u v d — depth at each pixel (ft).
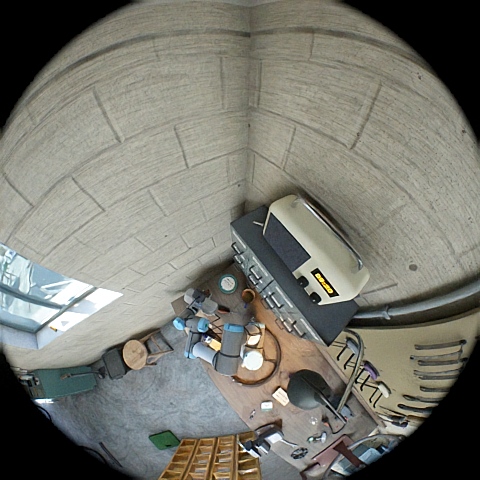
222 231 2.304
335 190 0.801
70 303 1.620
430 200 0.335
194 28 0.329
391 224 0.571
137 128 0.679
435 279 0.386
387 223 0.591
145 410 3.018
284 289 1.143
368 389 1.104
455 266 0.262
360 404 1.448
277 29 0.343
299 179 1.013
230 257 3.461
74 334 1.638
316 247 0.789
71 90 0.252
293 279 1.185
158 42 0.327
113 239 1.151
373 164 0.521
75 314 1.607
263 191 1.516
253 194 1.733
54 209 0.599
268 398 1.823
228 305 2.735
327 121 0.592
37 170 0.370
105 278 1.403
